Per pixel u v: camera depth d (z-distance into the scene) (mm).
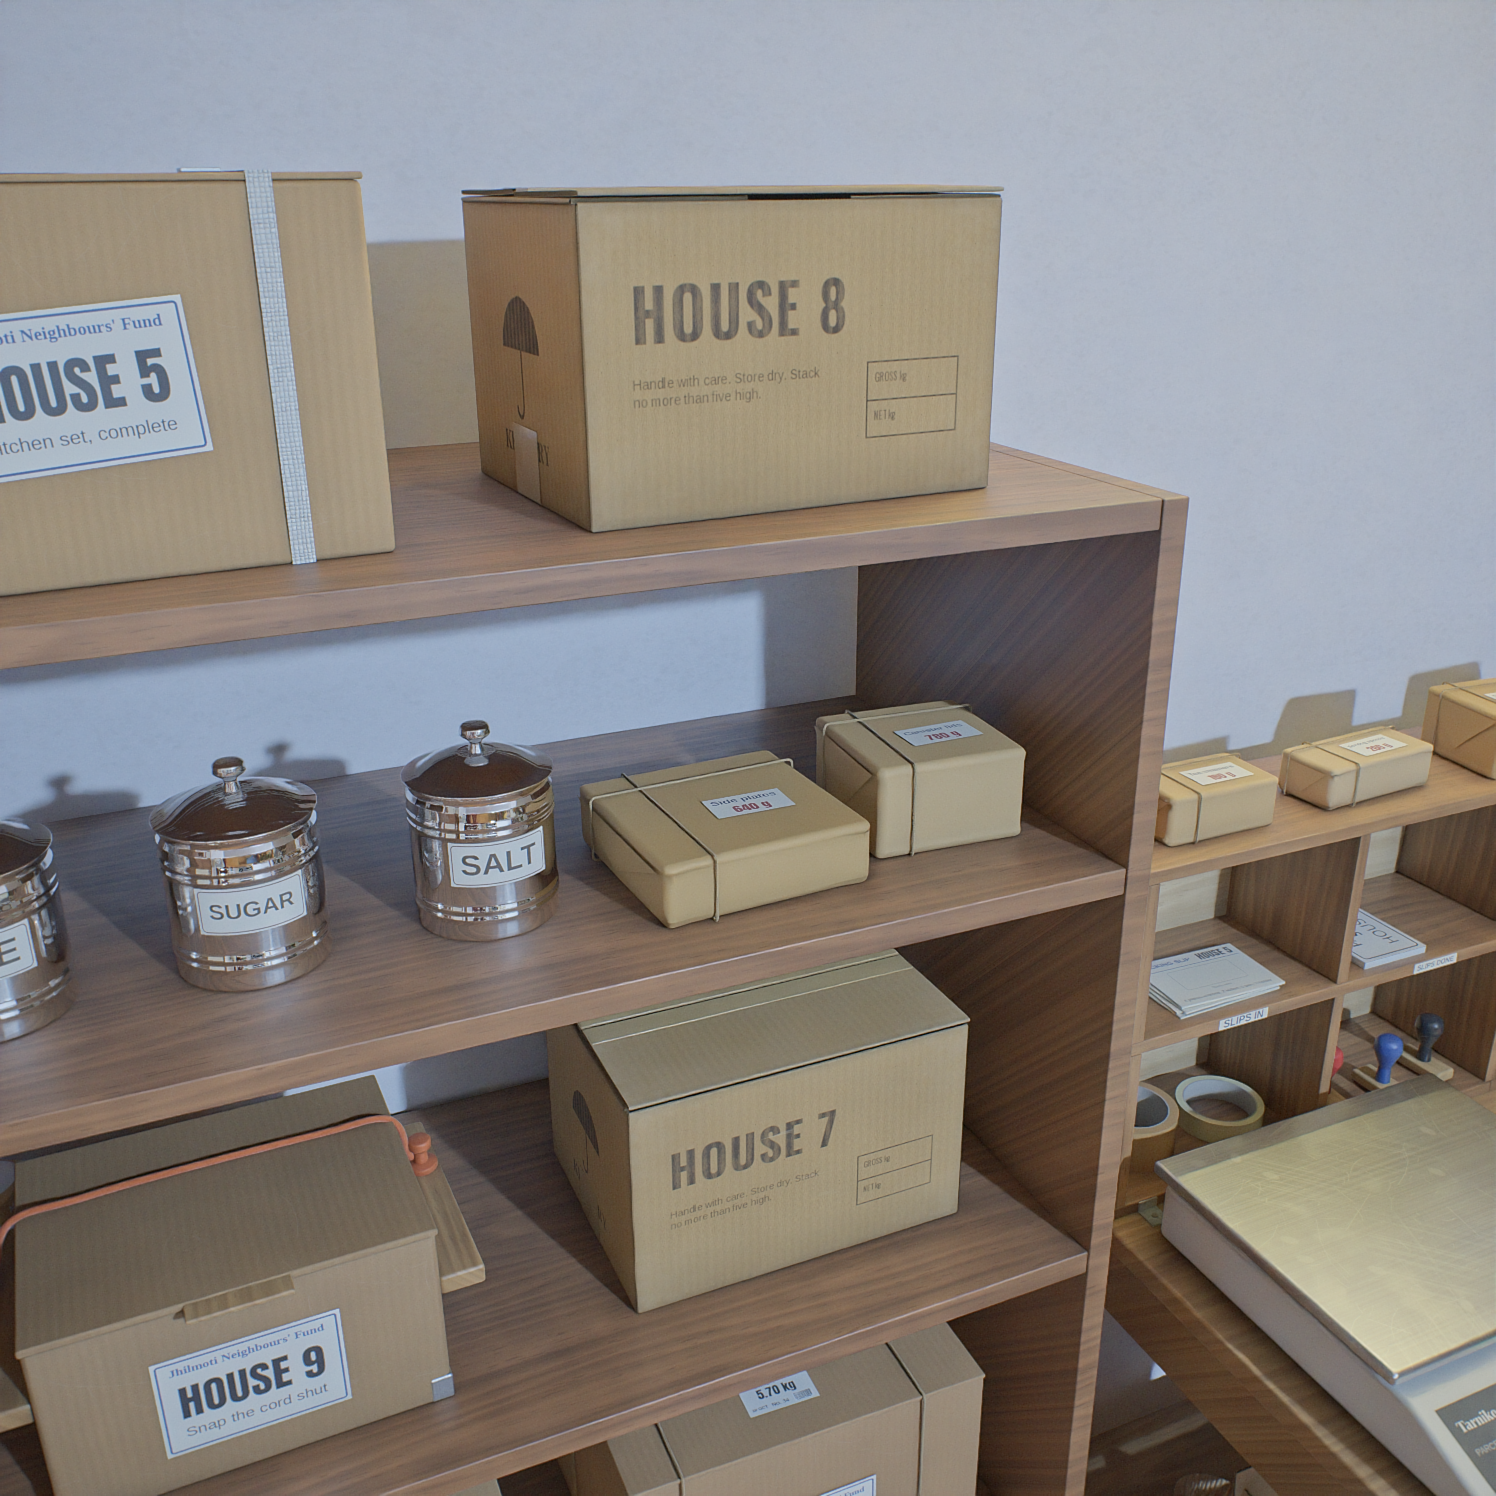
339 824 1169
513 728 1332
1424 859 1651
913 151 1303
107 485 771
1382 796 1445
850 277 916
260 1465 1017
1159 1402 2101
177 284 754
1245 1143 1393
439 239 1164
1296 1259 1242
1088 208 1396
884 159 1295
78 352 742
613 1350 1117
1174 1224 1368
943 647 1282
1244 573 1633
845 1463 1268
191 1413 981
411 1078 1412
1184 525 995
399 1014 901
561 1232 1244
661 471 900
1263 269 1504
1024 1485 1385
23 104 1019
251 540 813
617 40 1168
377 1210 1035
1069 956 1174
